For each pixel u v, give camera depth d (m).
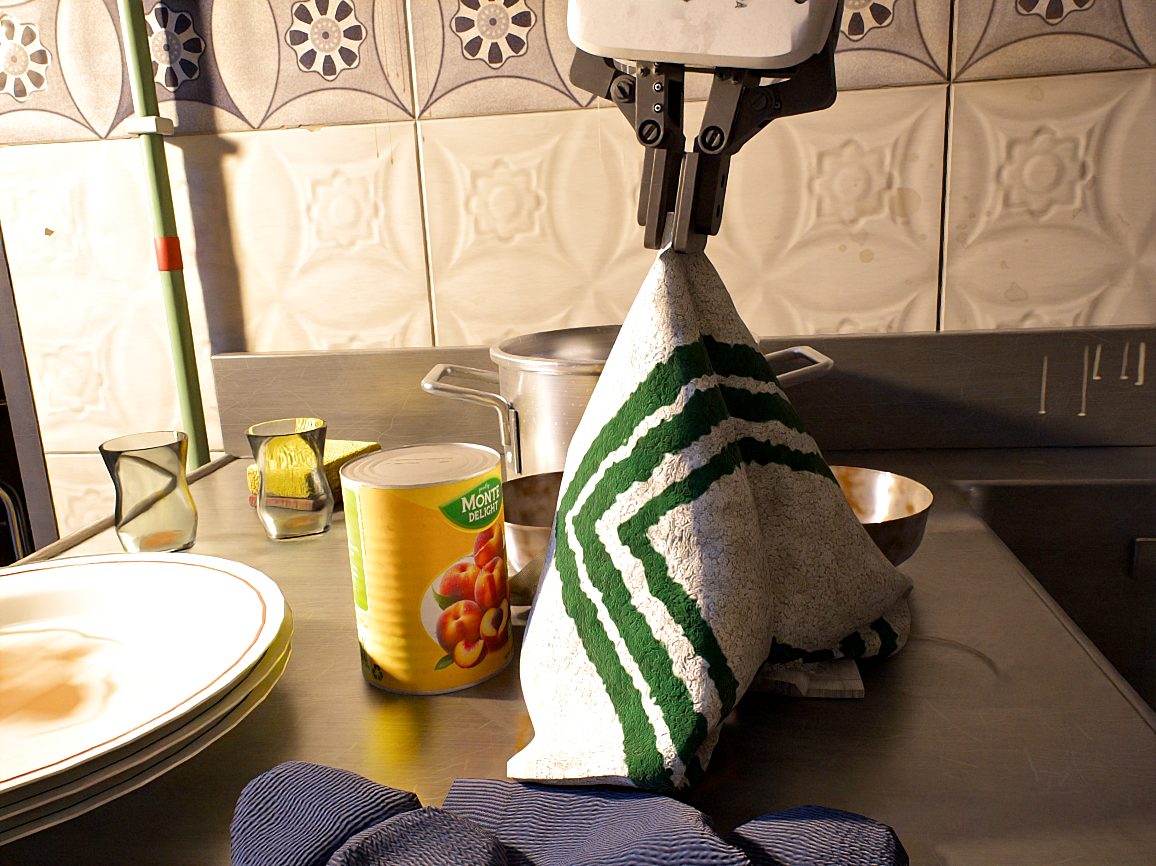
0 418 3.615
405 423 0.863
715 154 0.371
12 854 0.337
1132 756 0.360
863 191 0.788
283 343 0.892
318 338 0.886
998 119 0.761
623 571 0.362
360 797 0.319
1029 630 0.466
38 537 0.978
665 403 0.366
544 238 0.834
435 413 0.857
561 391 0.620
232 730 0.411
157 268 0.892
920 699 0.407
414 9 0.804
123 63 0.850
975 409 0.789
